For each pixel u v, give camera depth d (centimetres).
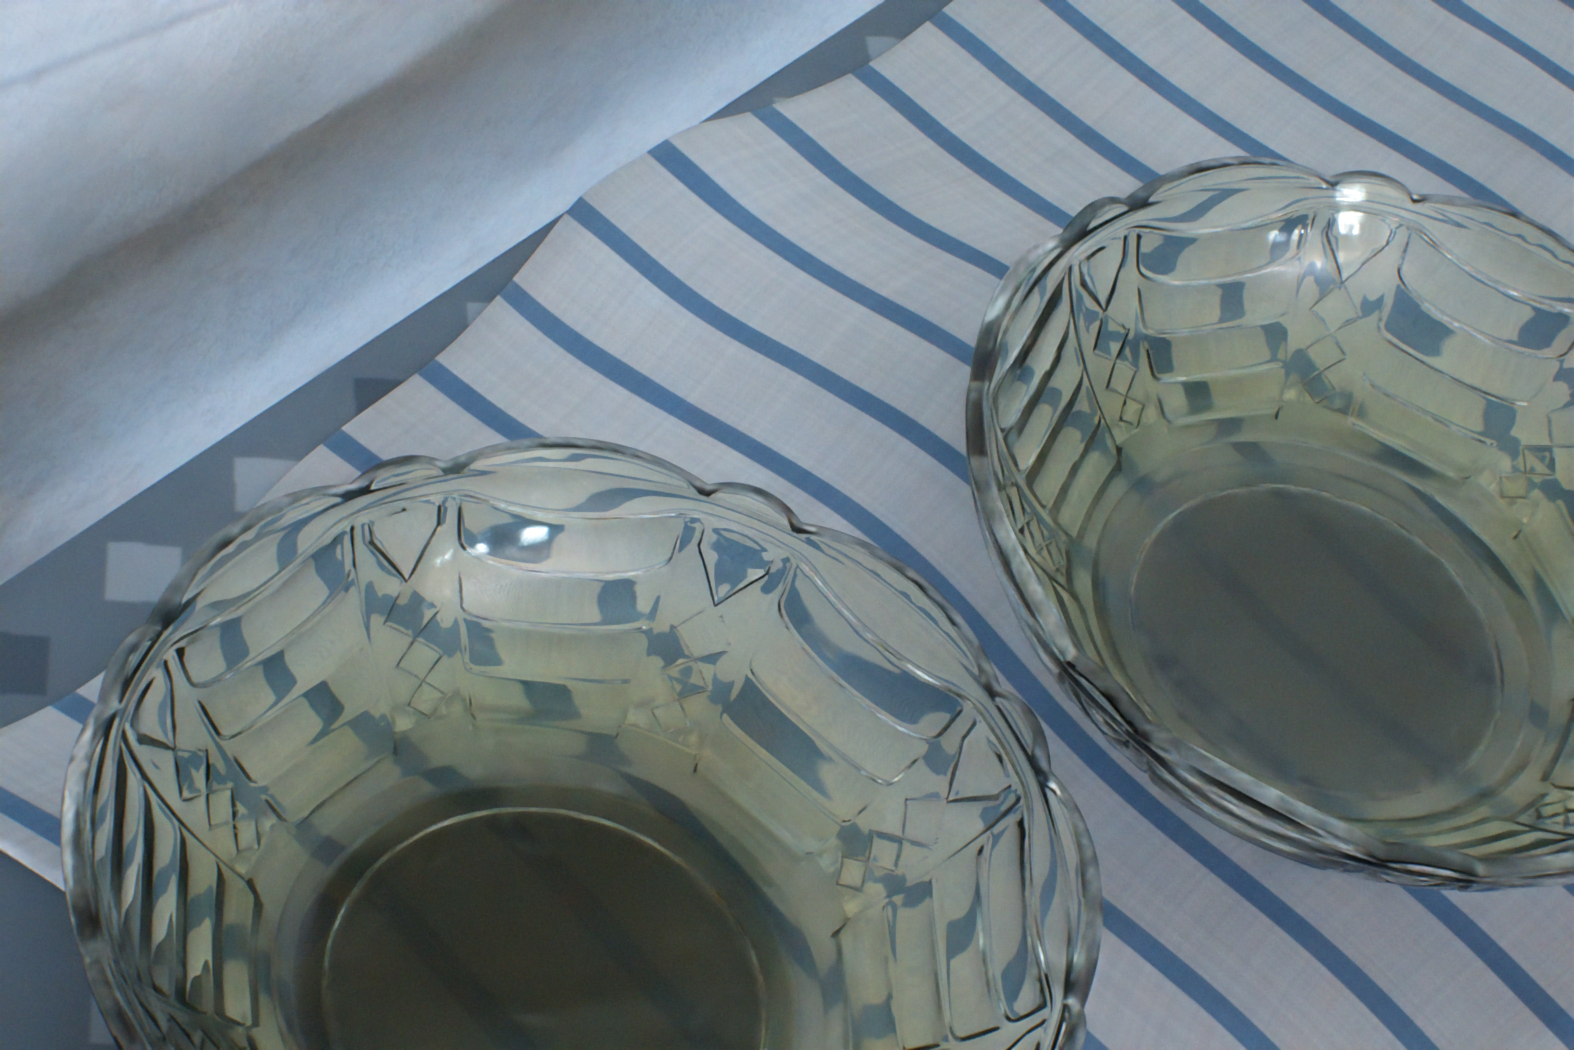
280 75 90.0
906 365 90.9
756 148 94.5
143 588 81.2
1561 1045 82.2
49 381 91.0
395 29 93.2
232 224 93.2
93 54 82.3
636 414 87.8
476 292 89.4
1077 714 85.1
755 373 89.5
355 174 97.0
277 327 99.4
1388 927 83.3
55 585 80.7
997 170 96.3
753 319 90.7
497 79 100.1
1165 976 80.9
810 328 91.0
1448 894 84.3
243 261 95.1
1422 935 83.4
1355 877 84.0
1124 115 98.9
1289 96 101.0
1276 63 101.7
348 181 96.9
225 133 89.7
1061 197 96.2
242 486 83.7
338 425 85.5
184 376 96.9
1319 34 103.0
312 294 99.8
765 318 90.9
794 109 95.8
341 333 103.0
